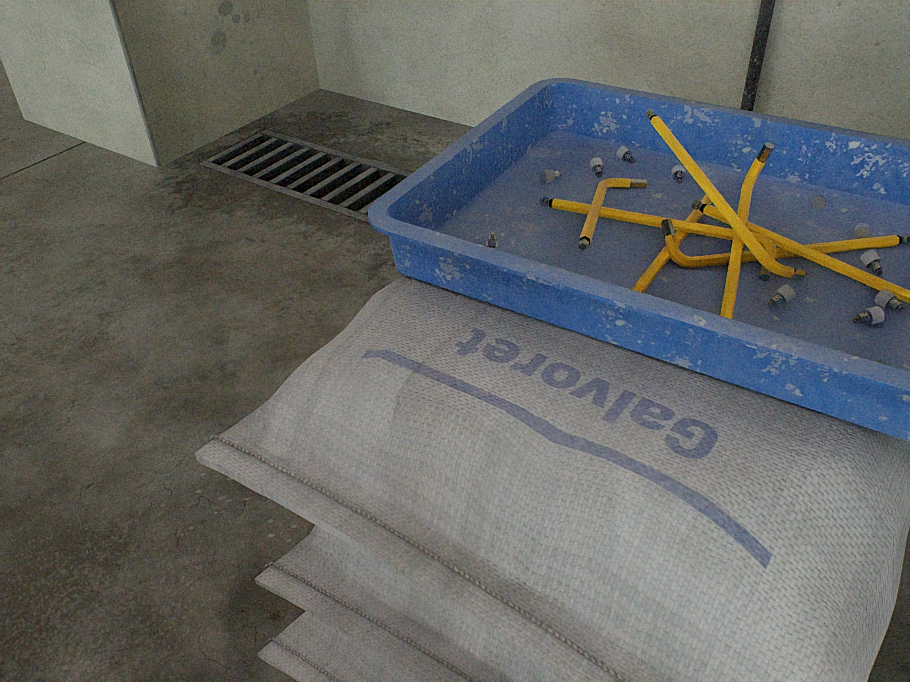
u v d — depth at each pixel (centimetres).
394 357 51.3
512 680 55.7
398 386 50.1
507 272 51.9
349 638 70.4
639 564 42.2
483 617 44.9
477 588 46.2
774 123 64.7
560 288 48.6
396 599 60.6
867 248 58.0
